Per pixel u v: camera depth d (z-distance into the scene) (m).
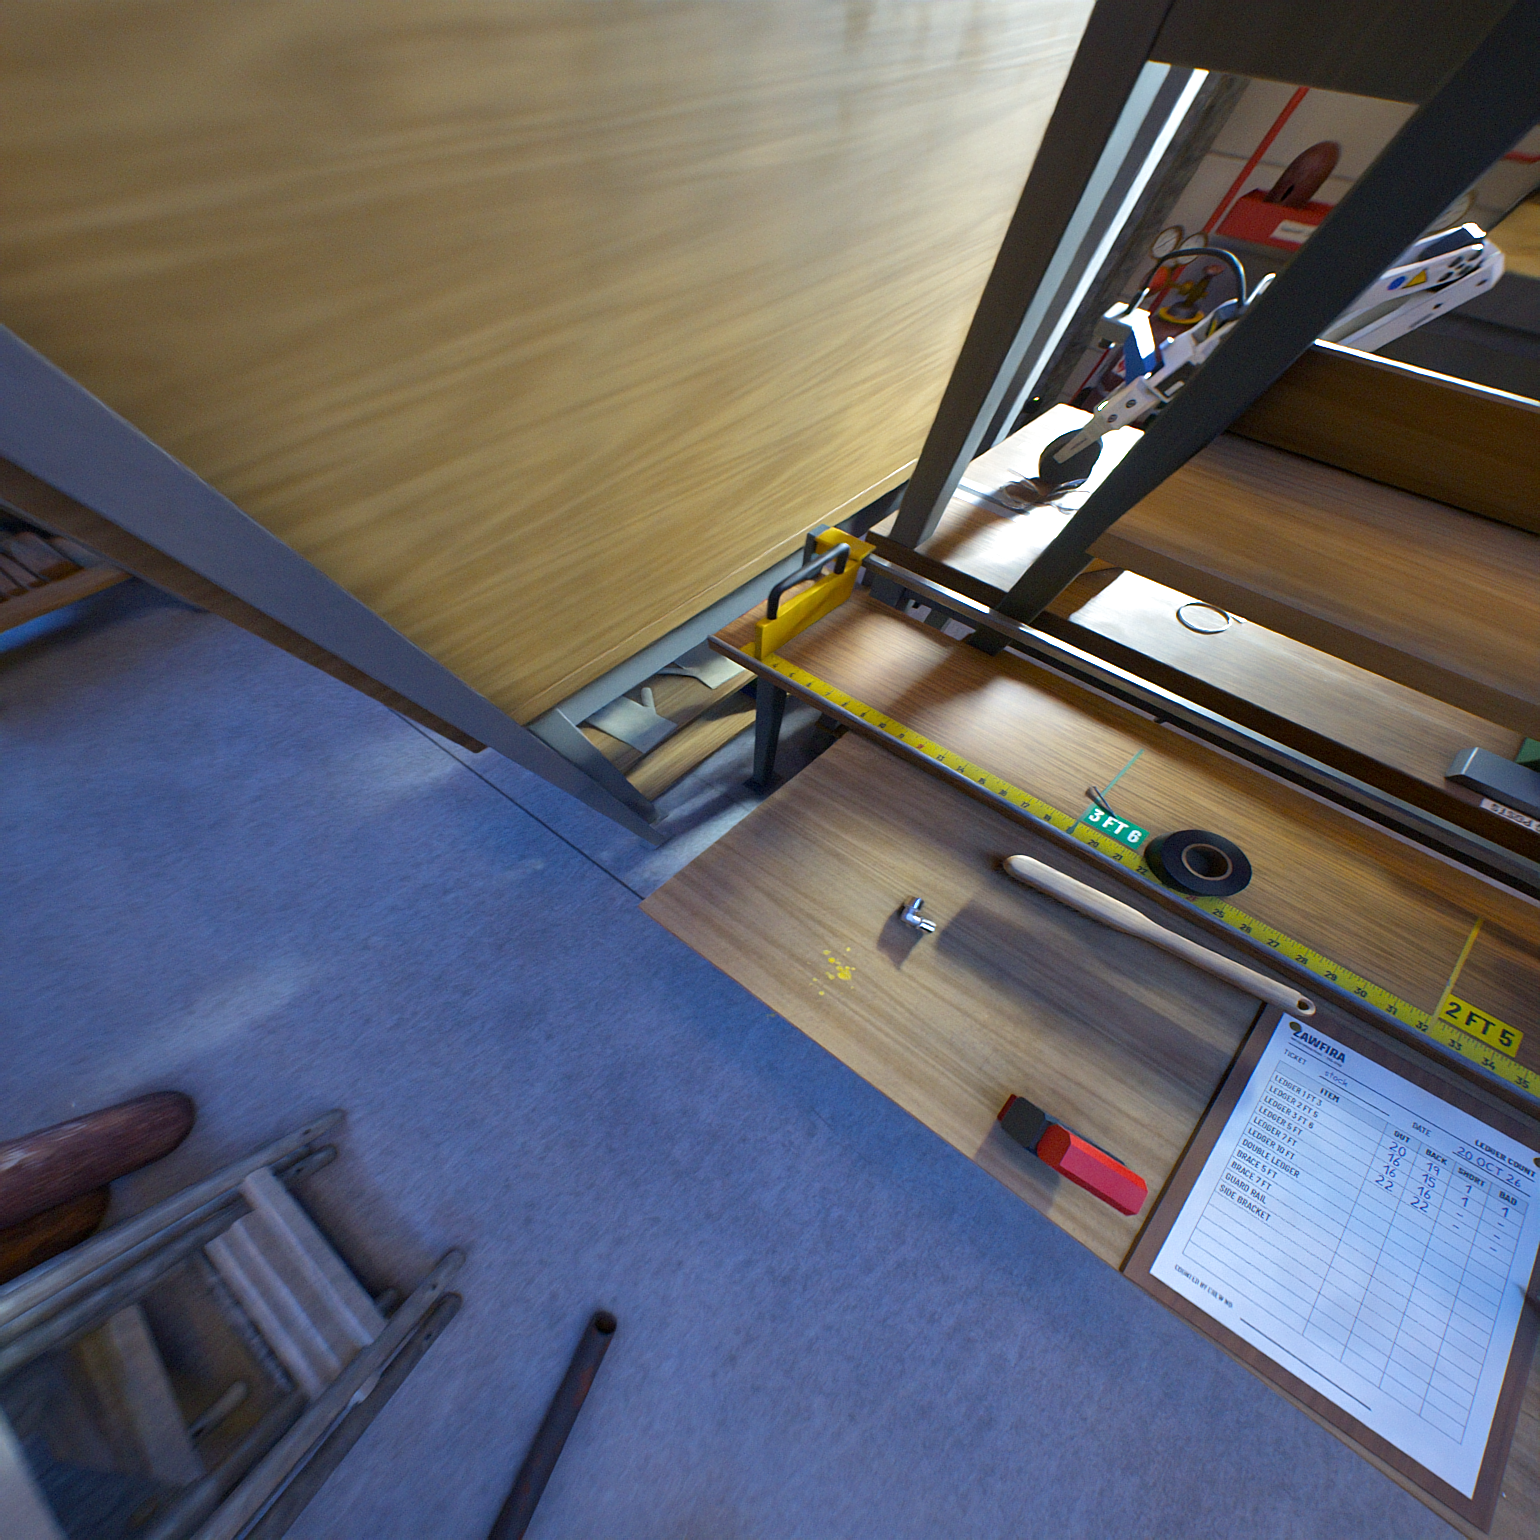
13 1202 0.749
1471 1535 0.287
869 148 0.297
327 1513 0.780
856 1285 0.901
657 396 0.328
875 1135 0.999
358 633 0.276
